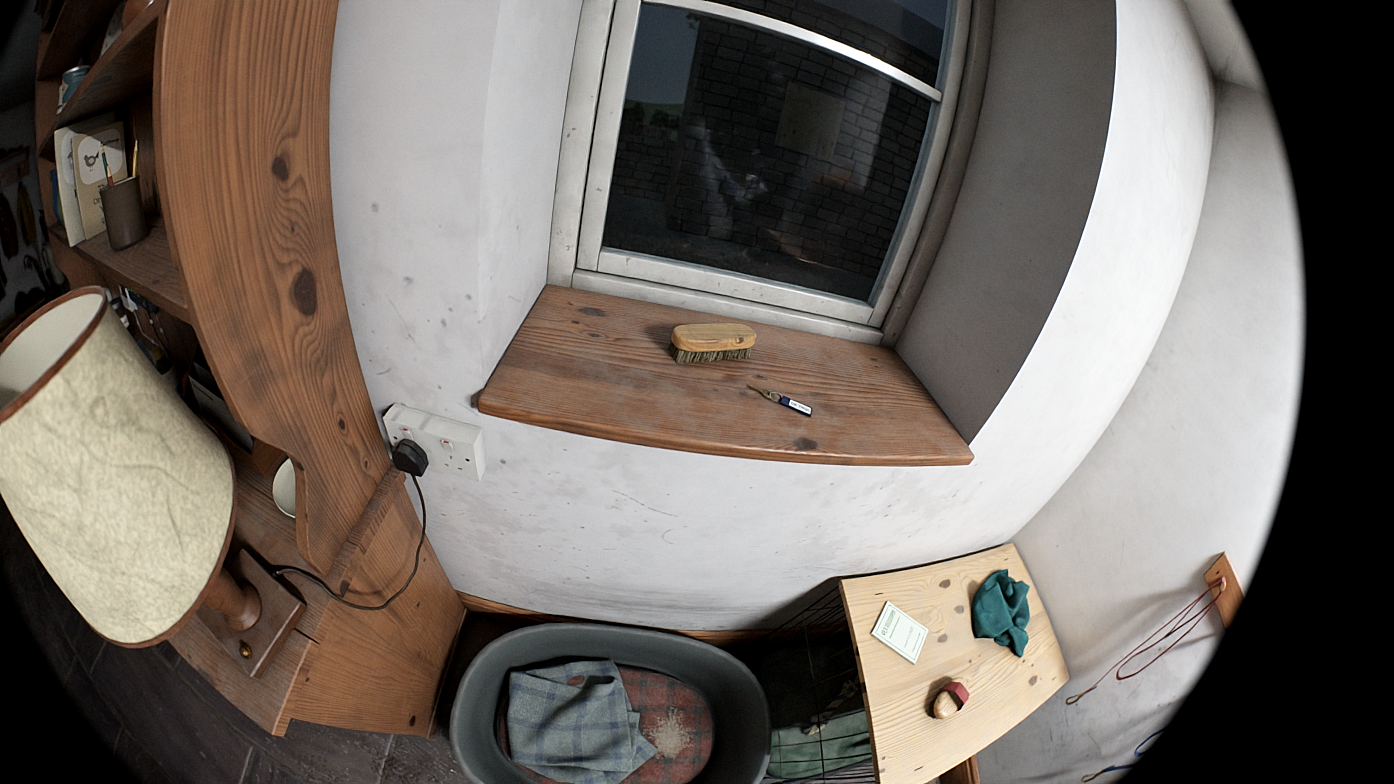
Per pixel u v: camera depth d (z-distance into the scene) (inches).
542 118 18.86
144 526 3.27
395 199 13.75
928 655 17.40
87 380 2.55
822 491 20.51
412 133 12.44
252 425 9.51
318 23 8.45
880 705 14.54
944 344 23.21
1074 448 19.28
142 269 7.67
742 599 29.45
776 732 24.67
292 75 8.43
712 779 19.82
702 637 34.96
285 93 8.46
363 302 16.28
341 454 15.53
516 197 17.92
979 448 18.66
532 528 24.32
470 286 15.43
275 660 7.74
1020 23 12.36
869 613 22.45
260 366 10.01
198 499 5.73
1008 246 17.34
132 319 19.10
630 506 21.88
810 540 23.55
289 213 10.54
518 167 17.14
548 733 23.16
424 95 11.73
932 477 20.01
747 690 27.04
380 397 19.34
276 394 10.94
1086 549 15.13
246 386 9.27
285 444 11.39
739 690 27.88
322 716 8.33
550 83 18.49
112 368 3.59
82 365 2.44
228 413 15.40
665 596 29.26
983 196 19.74
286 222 10.49
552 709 26.37
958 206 22.62
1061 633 12.40
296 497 12.45
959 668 15.15
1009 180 16.96
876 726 12.96
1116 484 14.35
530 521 23.84
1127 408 15.52
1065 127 11.16
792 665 33.02
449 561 29.92
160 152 4.42
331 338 14.43
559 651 33.71
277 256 10.35
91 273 15.43
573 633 32.01
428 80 11.45
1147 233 9.22
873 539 23.87
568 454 19.87
